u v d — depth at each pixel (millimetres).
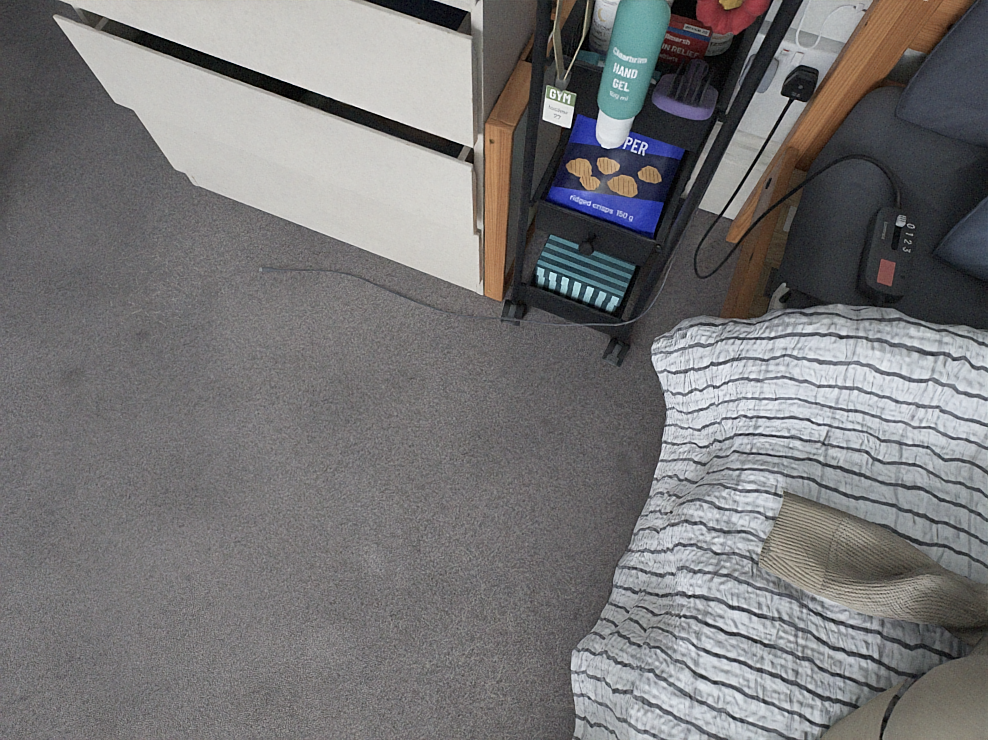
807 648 615
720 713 601
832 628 629
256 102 981
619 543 1164
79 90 1530
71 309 1325
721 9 542
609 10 747
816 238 874
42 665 1088
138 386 1266
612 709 715
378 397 1261
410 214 1135
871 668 608
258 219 1406
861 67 948
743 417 750
